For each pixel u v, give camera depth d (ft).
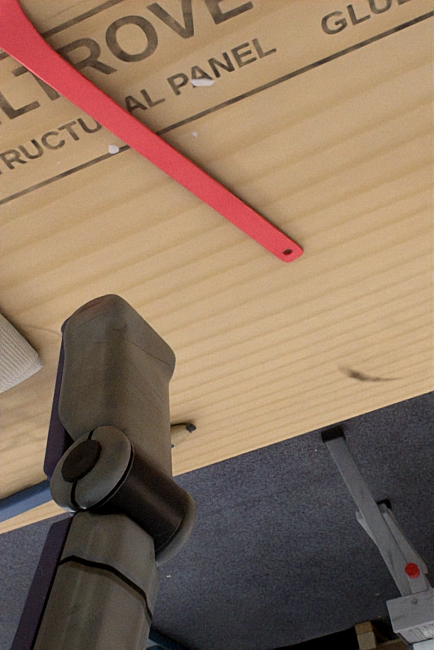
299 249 1.156
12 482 1.562
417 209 1.135
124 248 1.117
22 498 1.575
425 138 1.038
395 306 1.298
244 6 0.863
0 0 0.816
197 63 0.909
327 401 1.490
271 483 7.077
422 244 1.193
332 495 7.417
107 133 0.965
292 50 0.912
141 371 0.411
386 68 0.948
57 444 0.373
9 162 0.979
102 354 0.407
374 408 1.531
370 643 10.155
